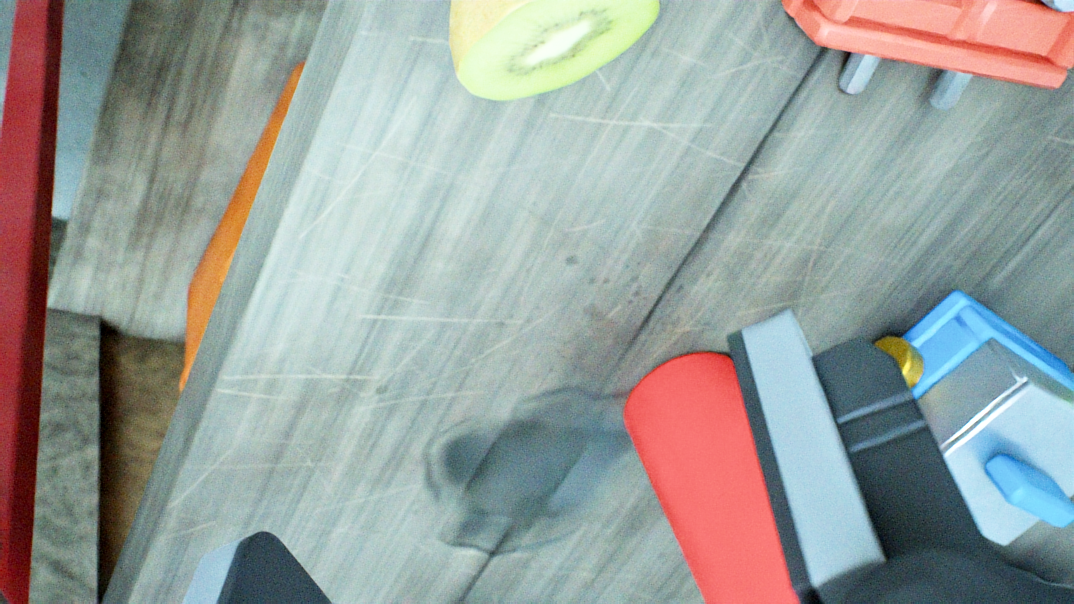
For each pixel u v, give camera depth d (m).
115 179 1.155
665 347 0.451
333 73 0.333
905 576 0.072
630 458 0.494
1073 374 0.530
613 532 0.529
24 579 0.480
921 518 0.082
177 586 0.463
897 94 0.395
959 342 0.468
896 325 0.485
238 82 1.122
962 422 0.456
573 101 0.357
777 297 0.450
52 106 0.747
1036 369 0.475
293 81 1.111
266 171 0.383
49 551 1.008
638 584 0.568
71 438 1.114
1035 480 0.467
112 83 1.084
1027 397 0.445
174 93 1.110
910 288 0.471
